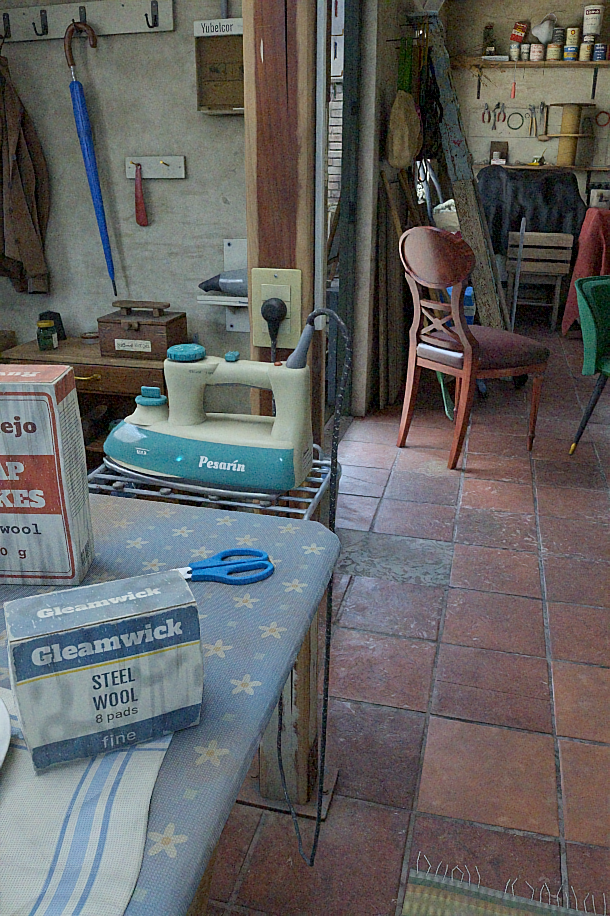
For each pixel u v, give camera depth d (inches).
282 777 52.75
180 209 95.86
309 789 57.07
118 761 17.24
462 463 125.26
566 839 54.68
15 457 22.78
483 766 61.64
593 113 239.42
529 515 106.70
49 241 102.47
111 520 29.17
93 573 25.38
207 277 98.45
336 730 65.79
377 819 56.55
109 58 90.76
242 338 100.47
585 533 101.20
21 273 102.87
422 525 103.53
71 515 23.59
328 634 36.17
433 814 57.10
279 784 57.00
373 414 149.34
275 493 31.14
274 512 47.69
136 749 17.63
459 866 52.54
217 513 29.80
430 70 149.22
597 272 207.21
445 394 148.74
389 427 142.11
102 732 17.08
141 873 14.47
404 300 166.77
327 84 88.80
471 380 117.81
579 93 238.90
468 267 108.83
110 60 90.82
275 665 20.88
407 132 129.41
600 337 118.52
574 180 226.88
